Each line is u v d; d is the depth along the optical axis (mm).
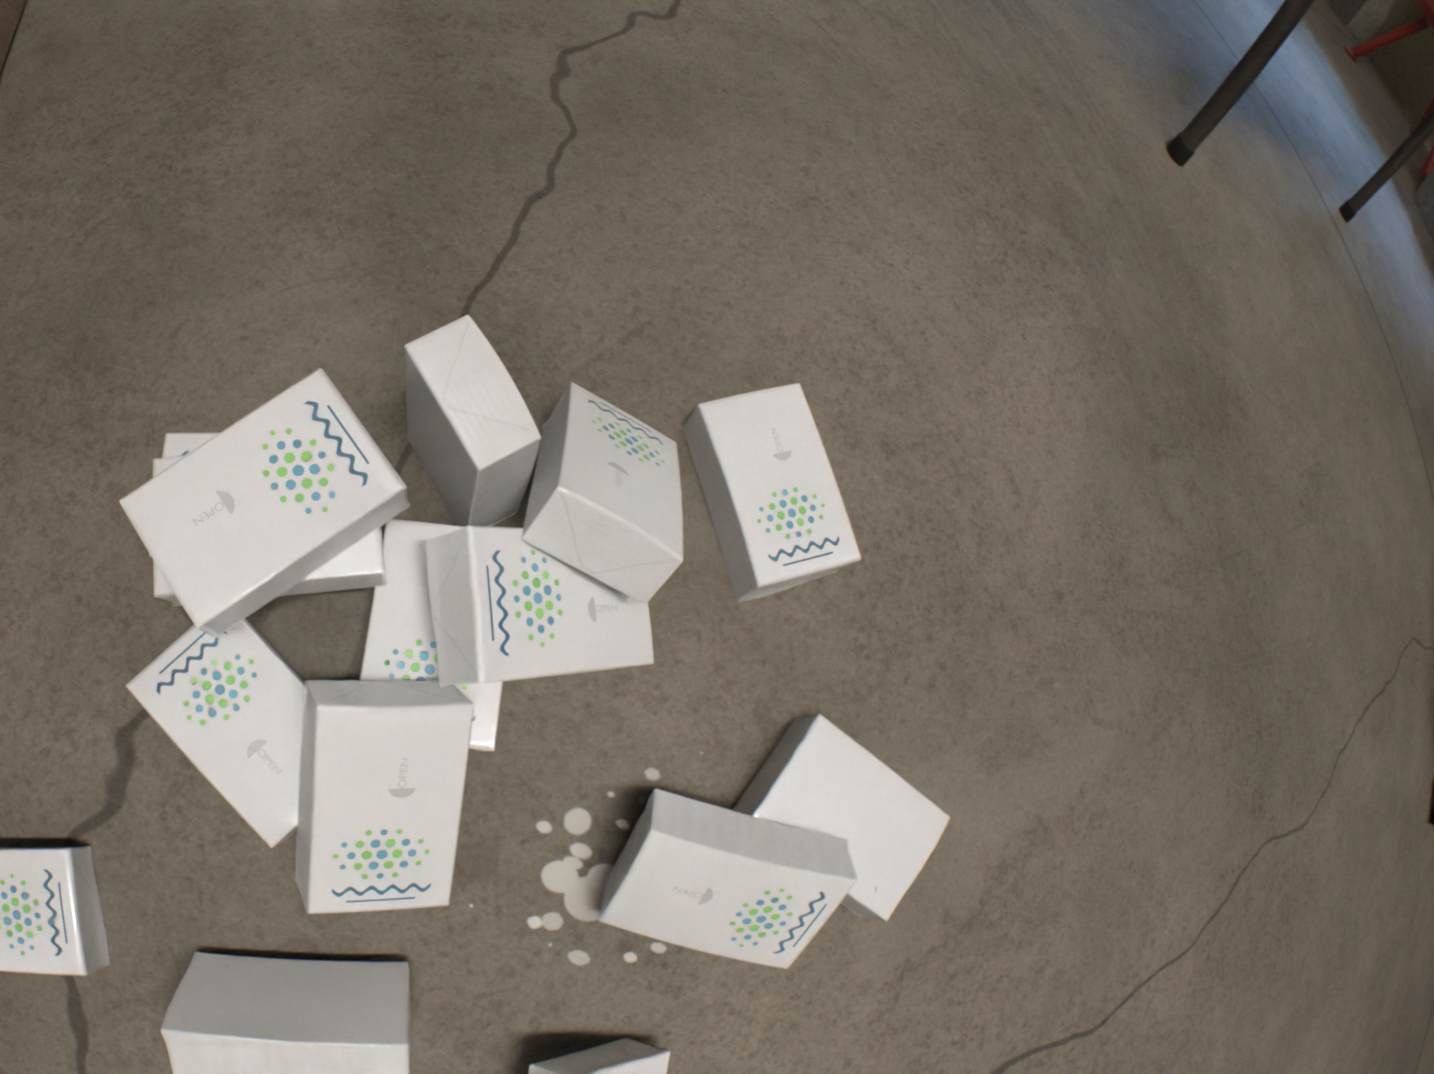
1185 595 415
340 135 533
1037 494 443
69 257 500
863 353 477
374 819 329
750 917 320
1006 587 422
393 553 400
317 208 510
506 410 347
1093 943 334
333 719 321
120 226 508
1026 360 479
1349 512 434
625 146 532
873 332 483
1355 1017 229
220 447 346
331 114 541
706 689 406
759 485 411
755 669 409
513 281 491
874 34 598
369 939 362
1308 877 315
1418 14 657
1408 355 519
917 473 448
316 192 515
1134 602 415
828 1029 335
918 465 450
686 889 324
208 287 490
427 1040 342
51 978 347
